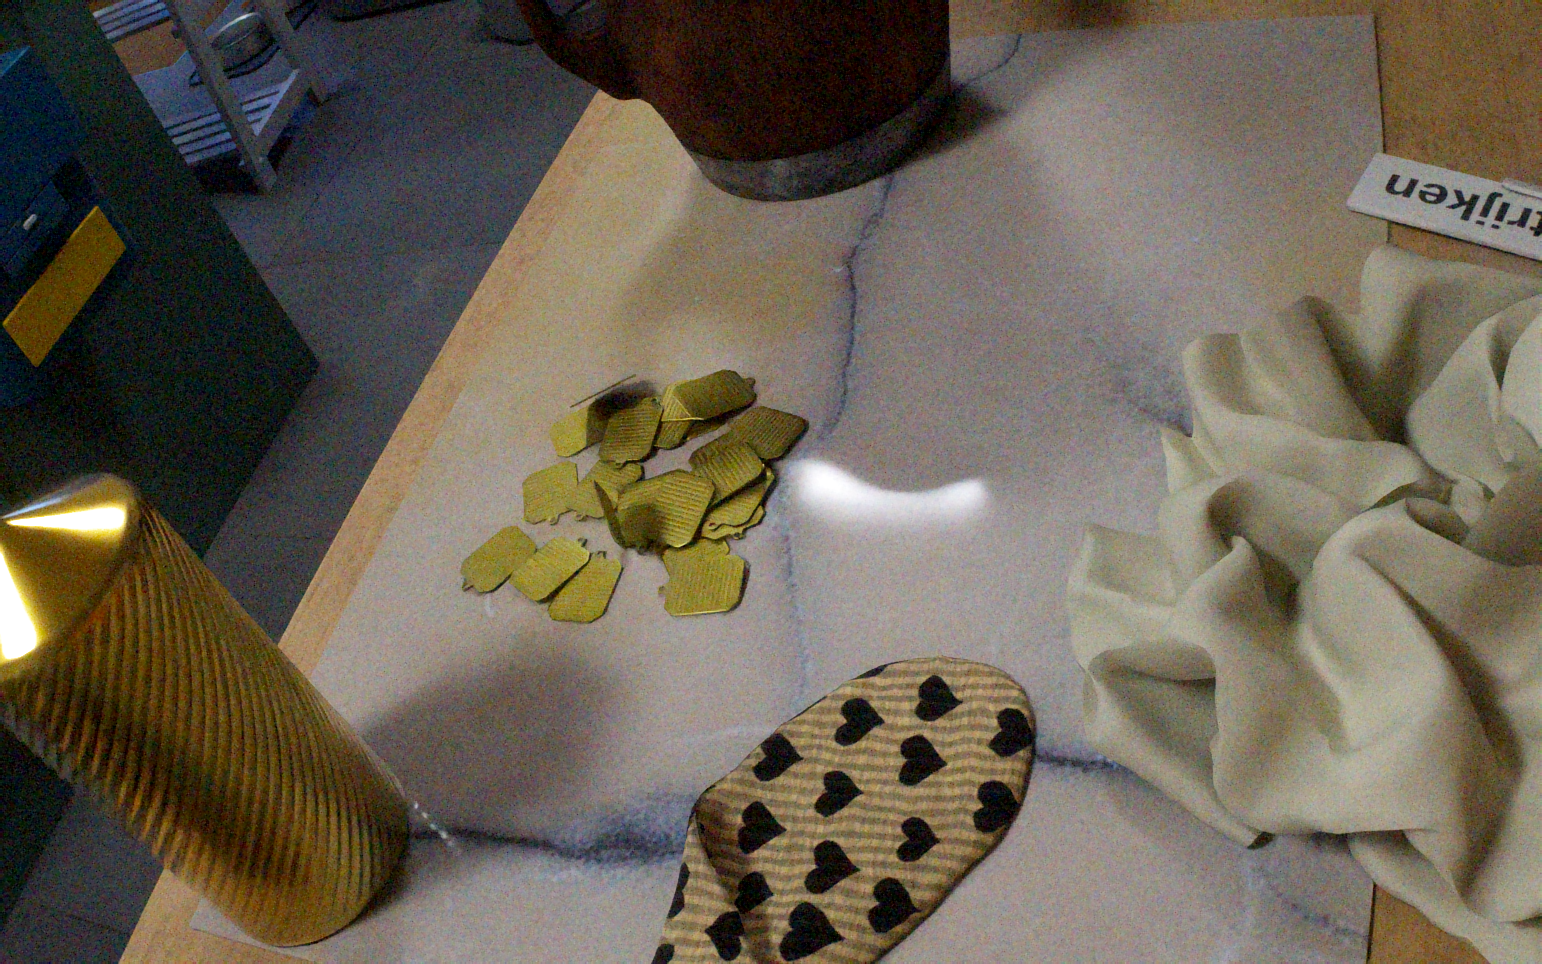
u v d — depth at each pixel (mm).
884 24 491
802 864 353
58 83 1663
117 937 1536
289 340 2107
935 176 532
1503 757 297
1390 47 508
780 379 482
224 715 335
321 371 2161
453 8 2949
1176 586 351
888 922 336
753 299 516
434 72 2754
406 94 2728
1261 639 315
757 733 390
